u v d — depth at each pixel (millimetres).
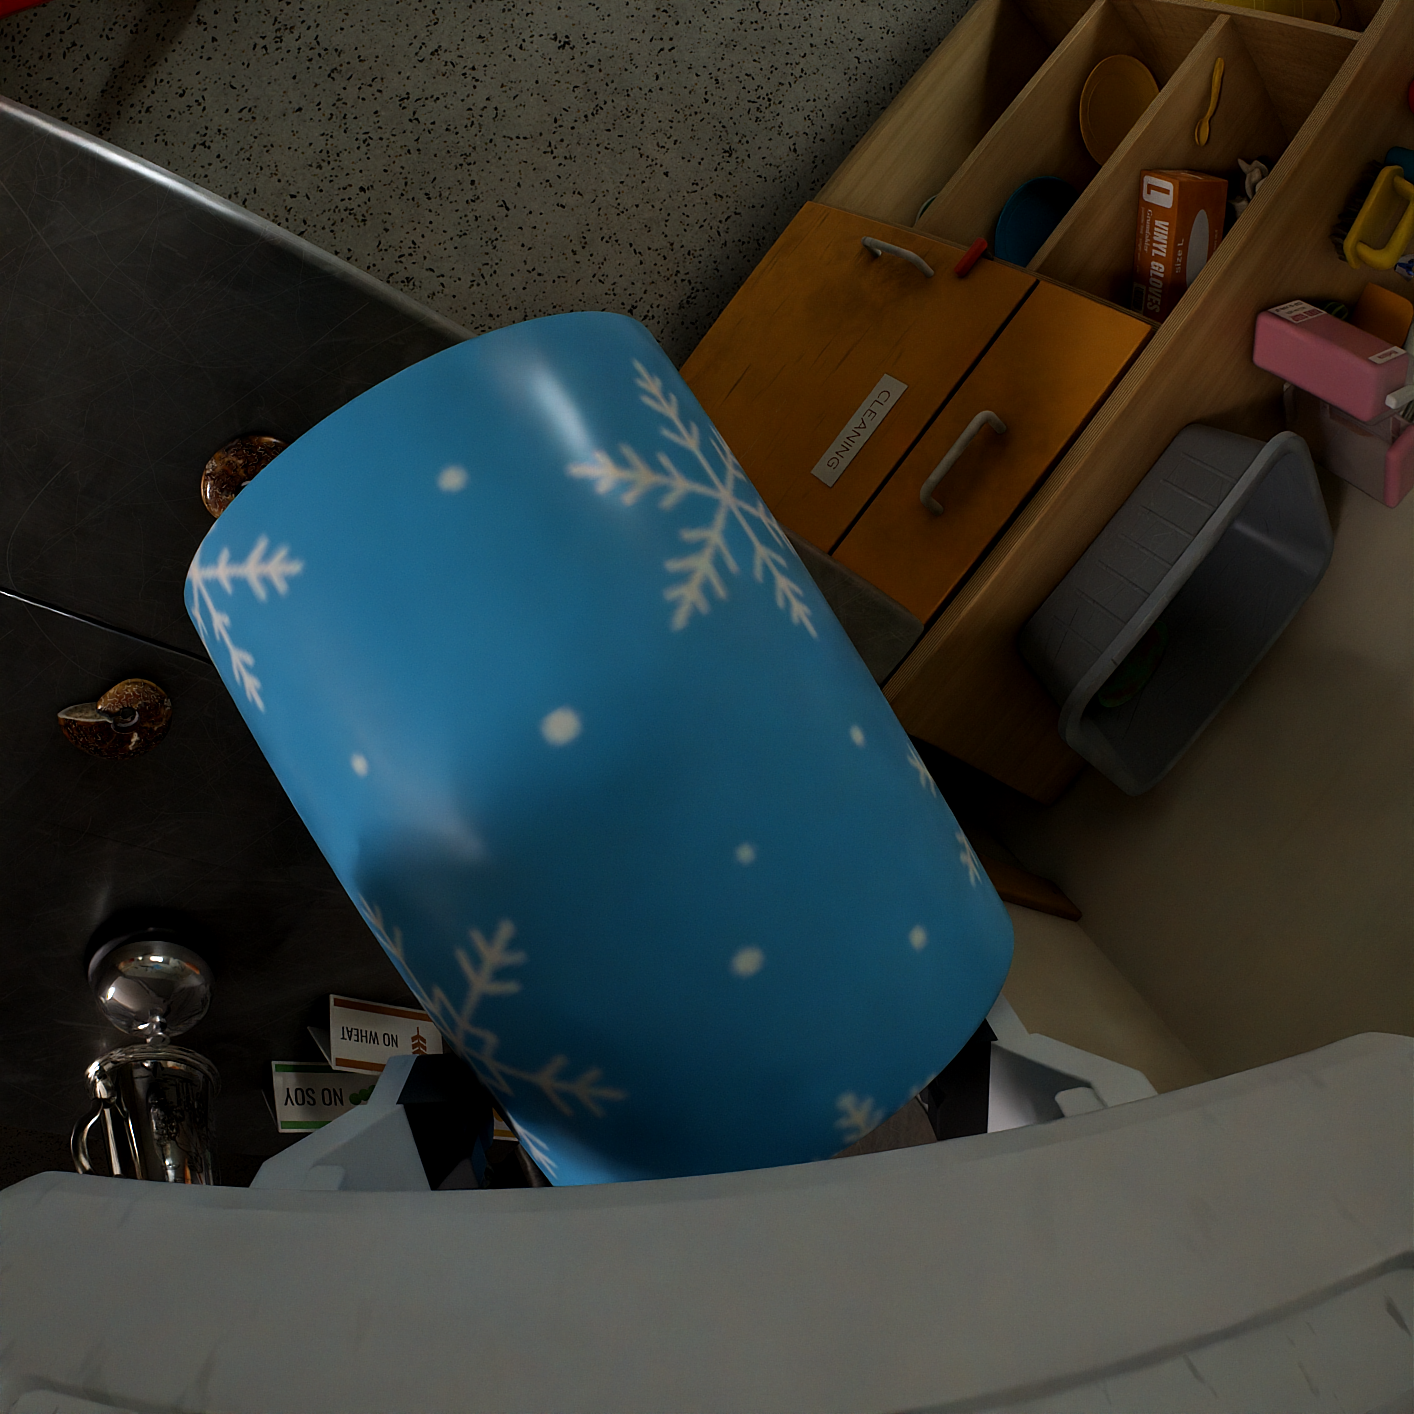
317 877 537
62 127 256
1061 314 888
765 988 119
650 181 1217
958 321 989
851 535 1021
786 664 129
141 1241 88
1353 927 895
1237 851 1028
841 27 1156
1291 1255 68
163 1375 69
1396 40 646
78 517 352
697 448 136
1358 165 745
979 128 1263
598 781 117
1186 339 798
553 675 116
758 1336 74
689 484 130
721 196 1274
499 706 116
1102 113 1080
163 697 415
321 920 559
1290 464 802
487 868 119
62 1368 67
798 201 1327
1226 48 838
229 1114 636
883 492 1004
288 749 130
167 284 314
